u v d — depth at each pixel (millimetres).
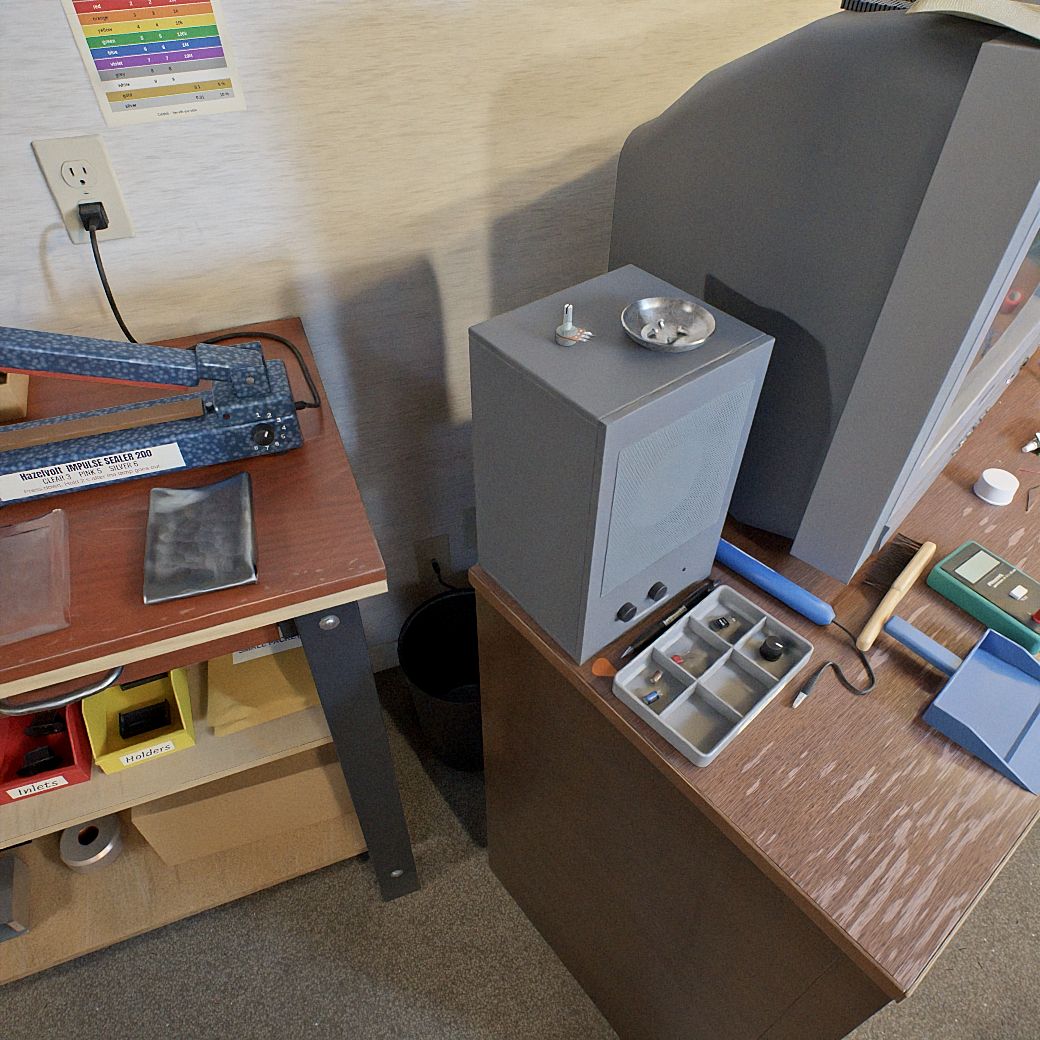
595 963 1087
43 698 750
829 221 576
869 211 550
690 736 646
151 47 790
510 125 978
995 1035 1170
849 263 579
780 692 682
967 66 471
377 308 1079
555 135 1008
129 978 1213
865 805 607
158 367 725
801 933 598
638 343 579
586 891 973
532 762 915
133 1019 1173
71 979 1211
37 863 1194
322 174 934
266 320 1031
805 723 660
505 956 1241
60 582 688
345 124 906
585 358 563
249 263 973
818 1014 635
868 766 631
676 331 581
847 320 602
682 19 969
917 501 808
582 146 1032
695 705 668
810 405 666
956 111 480
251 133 877
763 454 733
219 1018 1175
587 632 668
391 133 932
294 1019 1175
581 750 780
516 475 636
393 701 1581
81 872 1179
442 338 1151
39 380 916
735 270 692
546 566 665
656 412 536
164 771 938
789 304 638
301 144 903
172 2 772
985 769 631
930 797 613
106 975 1215
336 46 850
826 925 551
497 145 989
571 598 654
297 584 689
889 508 699
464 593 1433
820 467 688
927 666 704
